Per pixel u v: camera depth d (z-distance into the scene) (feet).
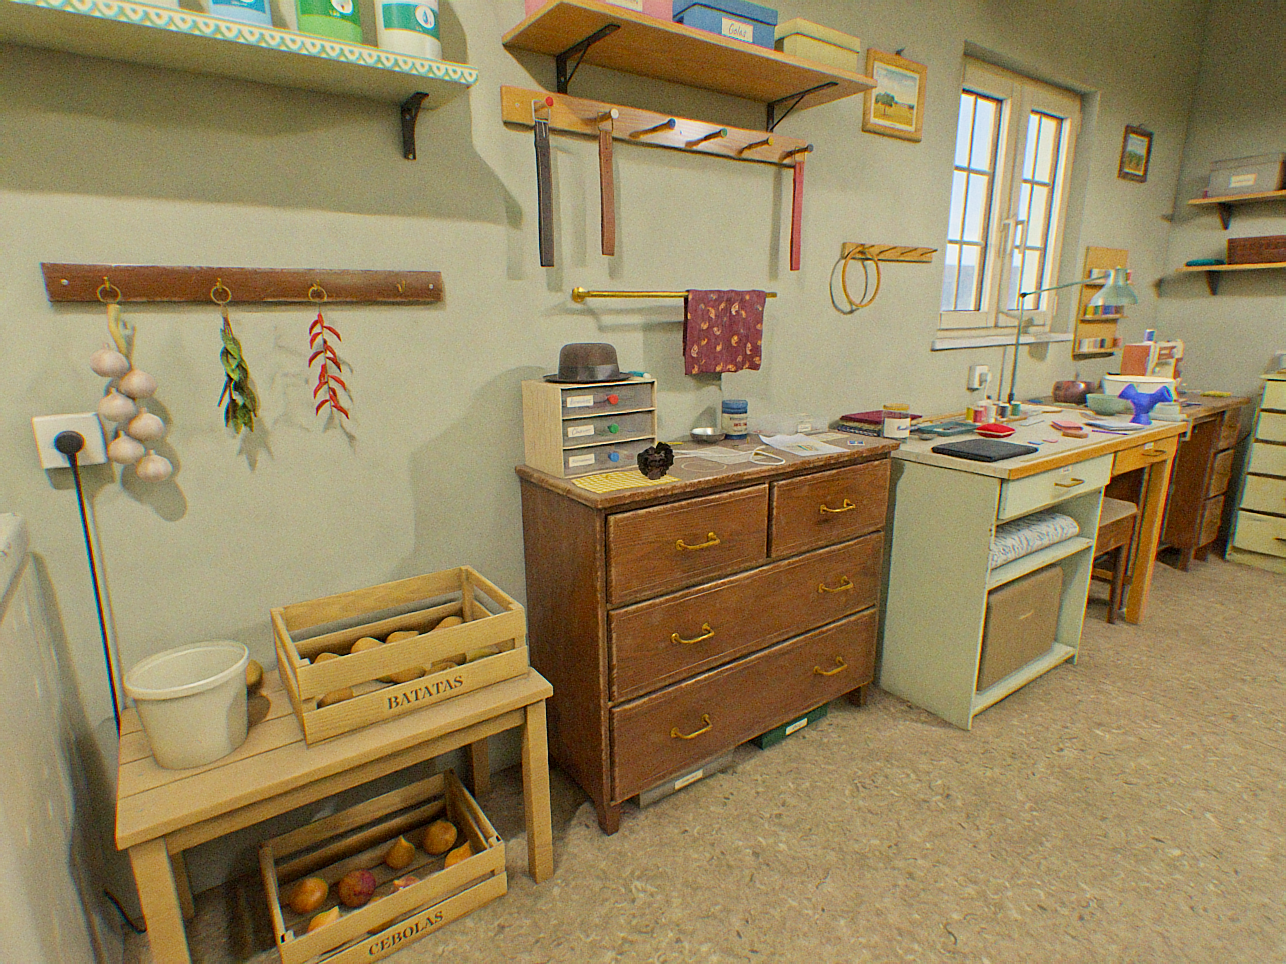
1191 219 11.202
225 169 3.969
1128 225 10.551
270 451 4.388
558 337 5.393
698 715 5.333
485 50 4.662
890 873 4.769
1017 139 8.770
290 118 4.102
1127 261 10.681
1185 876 4.722
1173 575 9.960
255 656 4.575
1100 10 8.927
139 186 3.765
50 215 3.583
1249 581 9.720
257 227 4.113
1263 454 9.892
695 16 4.706
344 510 4.720
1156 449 7.448
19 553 3.315
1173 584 9.640
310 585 4.688
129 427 3.789
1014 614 6.670
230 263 4.071
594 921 4.416
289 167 4.147
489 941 4.283
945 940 4.261
